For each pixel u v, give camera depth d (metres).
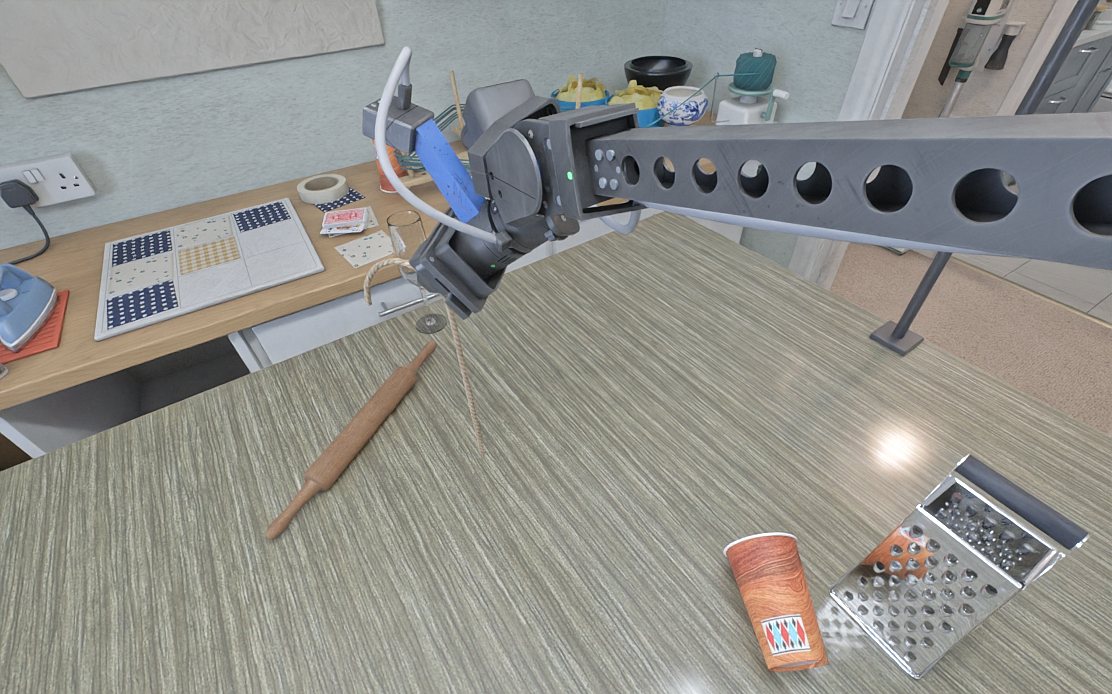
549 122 0.291
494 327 0.913
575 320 0.921
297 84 1.196
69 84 0.986
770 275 1.008
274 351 0.970
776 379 0.795
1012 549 0.428
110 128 1.064
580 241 1.234
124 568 0.599
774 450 0.695
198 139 1.154
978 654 0.505
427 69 1.329
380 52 1.250
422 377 0.823
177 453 0.724
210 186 1.218
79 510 0.659
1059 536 0.357
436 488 0.667
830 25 1.202
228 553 0.609
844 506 0.629
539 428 0.737
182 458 0.717
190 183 1.194
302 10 1.112
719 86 1.535
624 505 0.640
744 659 0.508
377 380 0.821
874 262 2.513
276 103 1.195
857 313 0.910
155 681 0.510
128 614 0.560
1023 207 0.137
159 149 1.127
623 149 0.269
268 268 0.955
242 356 0.939
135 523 0.643
